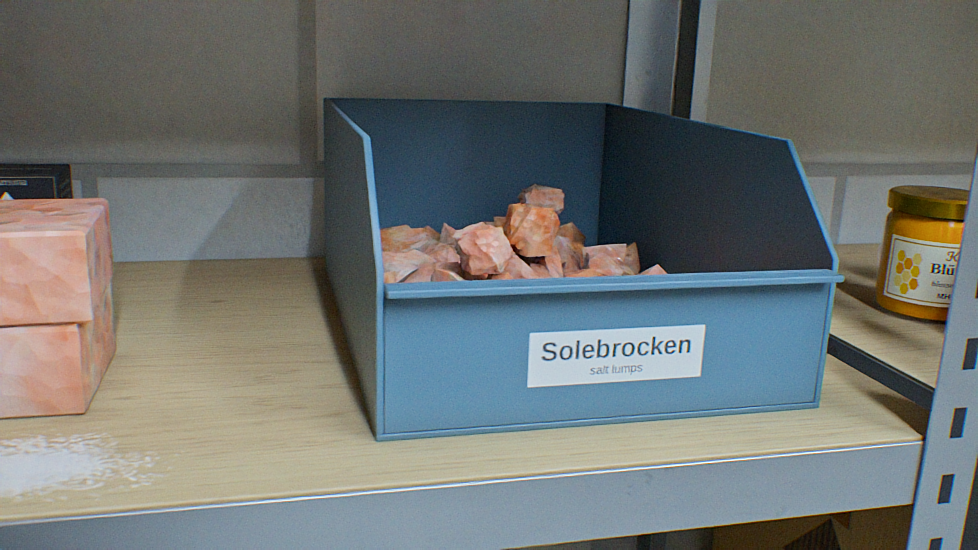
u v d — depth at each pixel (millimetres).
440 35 820
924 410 522
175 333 609
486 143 796
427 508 420
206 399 502
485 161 800
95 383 503
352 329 562
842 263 880
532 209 630
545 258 645
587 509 442
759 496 466
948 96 968
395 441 459
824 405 524
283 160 814
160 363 554
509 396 468
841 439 479
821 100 931
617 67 870
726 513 464
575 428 482
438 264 620
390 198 787
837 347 650
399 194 789
